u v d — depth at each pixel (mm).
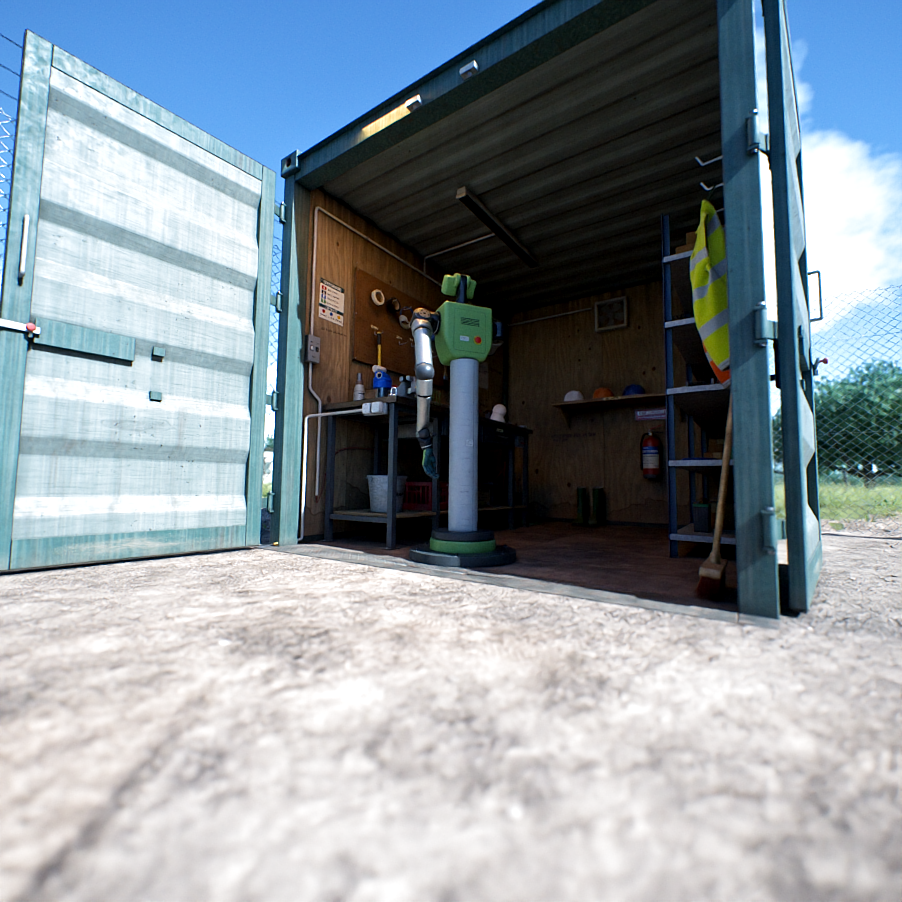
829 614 1370
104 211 2050
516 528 3866
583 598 1516
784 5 1648
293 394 2742
